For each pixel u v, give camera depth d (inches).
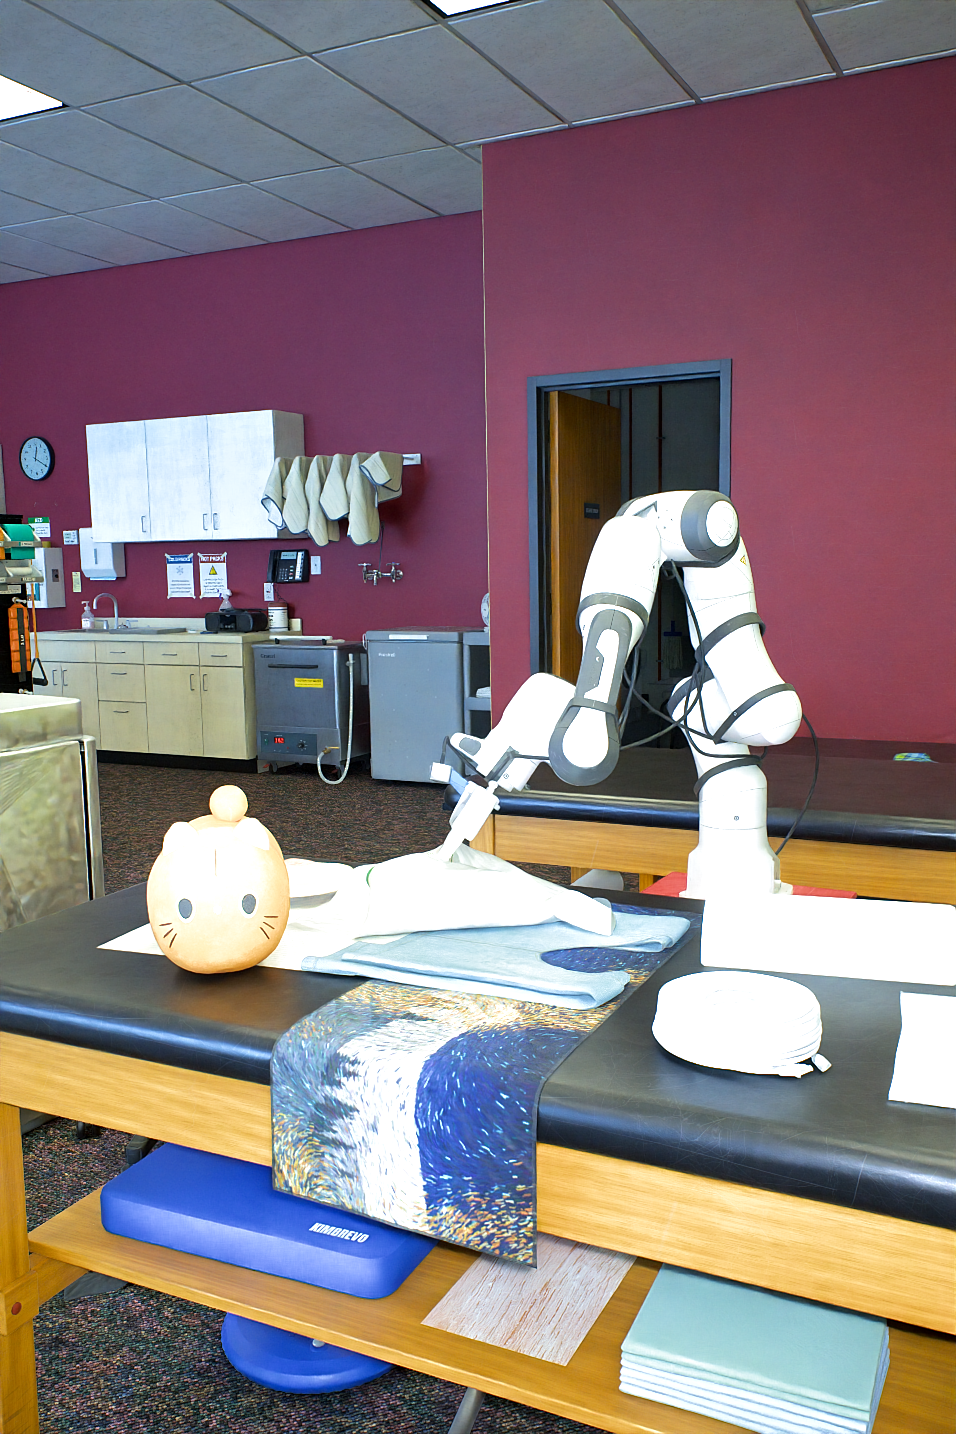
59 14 179.89
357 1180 52.58
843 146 209.86
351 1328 61.20
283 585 318.64
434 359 291.76
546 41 191.43
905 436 211.10
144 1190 70.31
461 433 291.04
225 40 189.24
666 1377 54.93
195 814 254.94
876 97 206.71
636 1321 57.20
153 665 309.24
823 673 222.05
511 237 237.95
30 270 332.26
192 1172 72.26
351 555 308.51
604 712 69.41
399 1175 51.52
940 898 98.02
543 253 235.51
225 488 307.03
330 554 311.19
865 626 217.84
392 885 68.32
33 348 345.70
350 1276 63.52
